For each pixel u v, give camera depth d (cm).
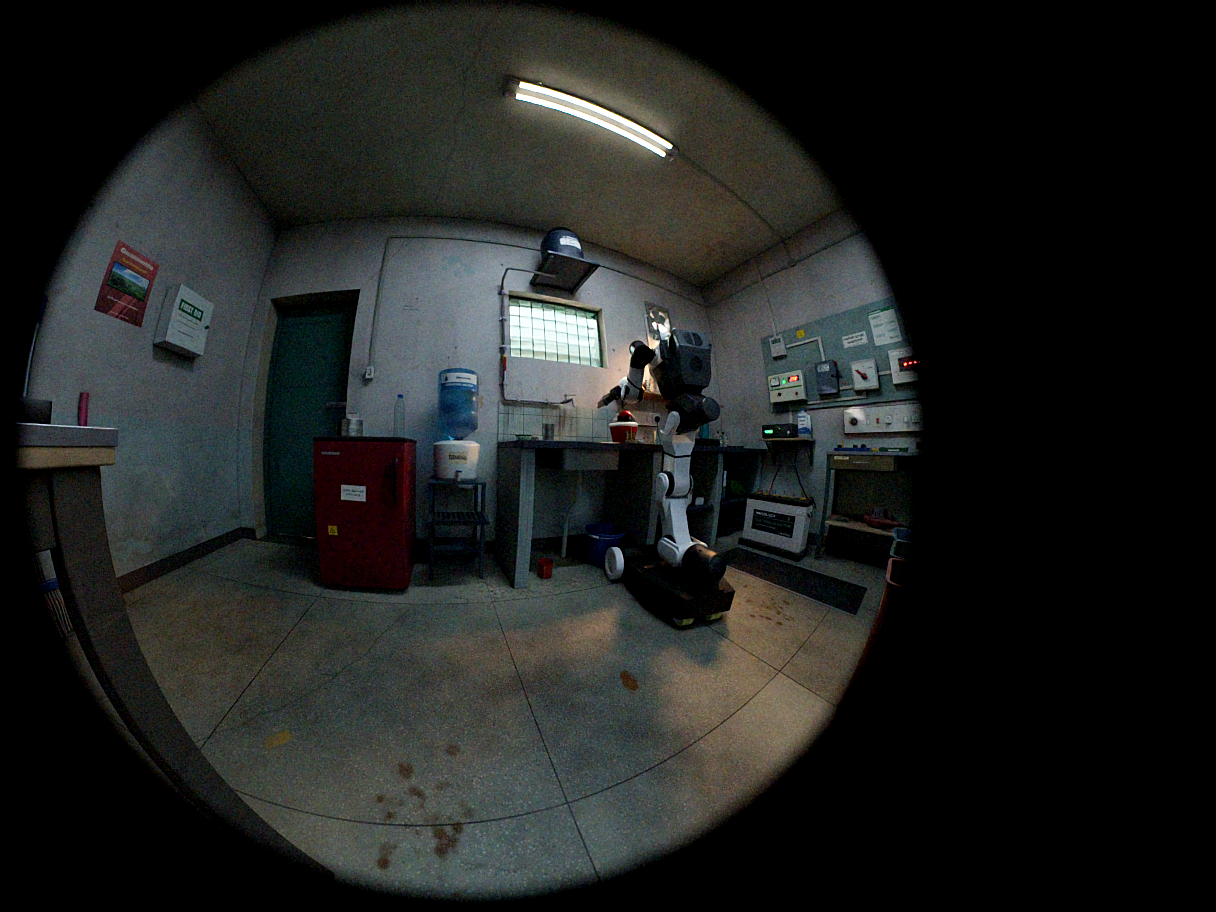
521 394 179.1
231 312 128.8
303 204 134.8
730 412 194.5
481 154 110.7
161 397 83.7
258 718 34.9
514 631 90.2
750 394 168.7
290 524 175.8
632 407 190.9
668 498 110.4
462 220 174.0
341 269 162.8
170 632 47.8
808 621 43.4
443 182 135.4
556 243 148.2
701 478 160.8
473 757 36.9
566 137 90.1
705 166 75.4
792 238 84.6
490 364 176.5
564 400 171.3
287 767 25.1
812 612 46.1
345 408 181.8
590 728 41.8
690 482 102.8
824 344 86.5
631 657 65.8
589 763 31.6
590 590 118.0
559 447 123.7
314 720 40.7
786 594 65.6
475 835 17.6
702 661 53.0
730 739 22.9
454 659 74.1
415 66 48.7
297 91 47.2
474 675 66.5
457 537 165.5
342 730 40.1
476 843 15.9
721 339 195.3
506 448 154.5
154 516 78.2
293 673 55.1
